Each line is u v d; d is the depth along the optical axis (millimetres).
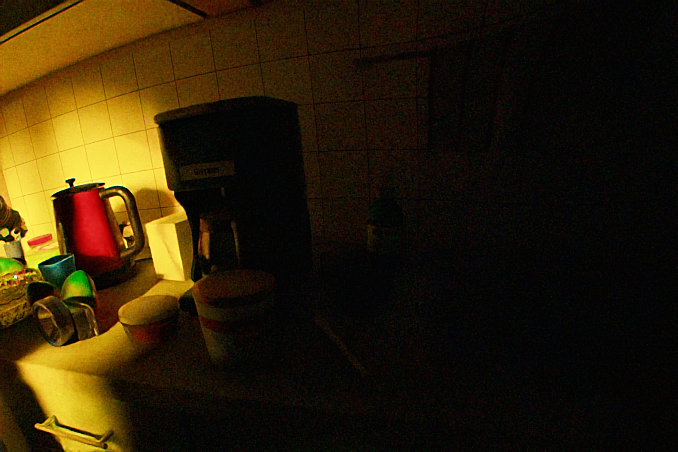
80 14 600
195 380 480
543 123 560
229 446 502
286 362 486
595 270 602
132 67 856
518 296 563
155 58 824
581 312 490
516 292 575
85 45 774
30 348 633
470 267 686
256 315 441
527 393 359
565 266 634
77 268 820
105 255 822
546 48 516
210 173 502
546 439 307
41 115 1027
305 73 726
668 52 516
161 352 553
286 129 524
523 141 587
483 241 752
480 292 593
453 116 614
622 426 296
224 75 792
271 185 605
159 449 568
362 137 754
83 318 612
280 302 565
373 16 618
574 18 495
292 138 817
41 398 638
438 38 596
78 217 775
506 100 559
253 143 467
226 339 456
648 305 479
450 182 723
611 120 561
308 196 874
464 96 589
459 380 396
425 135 697
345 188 829
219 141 474
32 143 1093
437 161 713
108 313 712
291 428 430
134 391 507
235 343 456
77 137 1024
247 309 433
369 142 754
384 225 696
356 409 391
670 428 287
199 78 816
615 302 500
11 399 691
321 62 701
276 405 422
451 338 480
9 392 680
